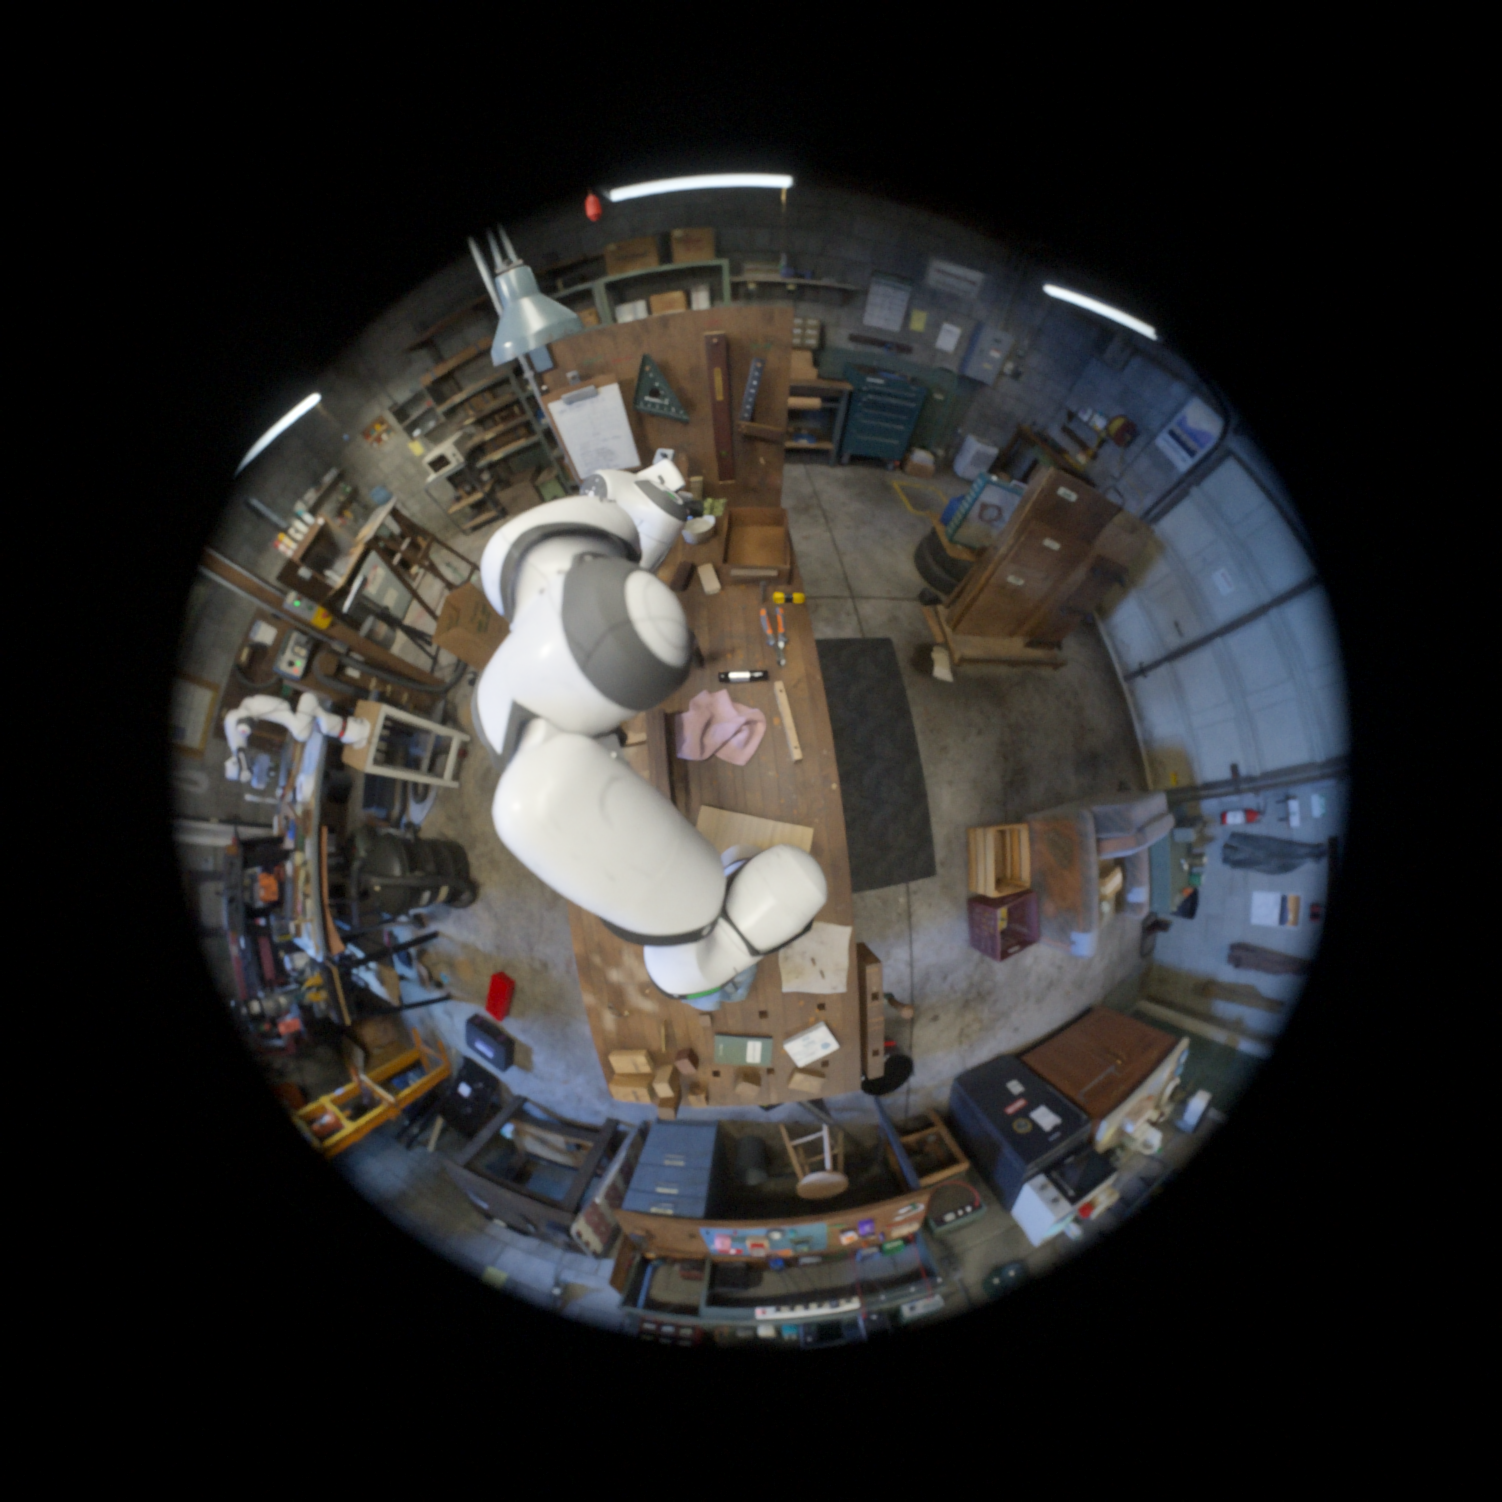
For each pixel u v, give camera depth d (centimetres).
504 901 143.4
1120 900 101.9
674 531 40.5
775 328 34.0
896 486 223.5
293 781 64.3
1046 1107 63.9
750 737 74.3
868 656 177.9
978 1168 61.3
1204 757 101.9
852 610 185.6
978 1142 72.4
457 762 161.7
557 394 39.1
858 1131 111.2
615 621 13.9
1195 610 90.1
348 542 109.1
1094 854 94.1
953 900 147.2
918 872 150.8
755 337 36.3
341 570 110.6
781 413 59.0
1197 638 94.8
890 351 126.4
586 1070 120.2
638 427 57.7
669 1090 48.8
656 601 15.7
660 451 41.5
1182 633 107.7
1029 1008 127.5
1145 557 120.6
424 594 200.5
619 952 63.6
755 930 29.0
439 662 179.9
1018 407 143.5
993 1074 105.2
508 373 86.2
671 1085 50.2
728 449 66.0
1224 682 77.8
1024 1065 100.5
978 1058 121.2
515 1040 121.1
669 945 22.0
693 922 21.8
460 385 84.9
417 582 134.6
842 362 144.0
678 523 39.4
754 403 55.5
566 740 16.5
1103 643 192.3
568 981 134.7
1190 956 85.9
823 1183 70.3
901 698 172.4
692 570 87.1
